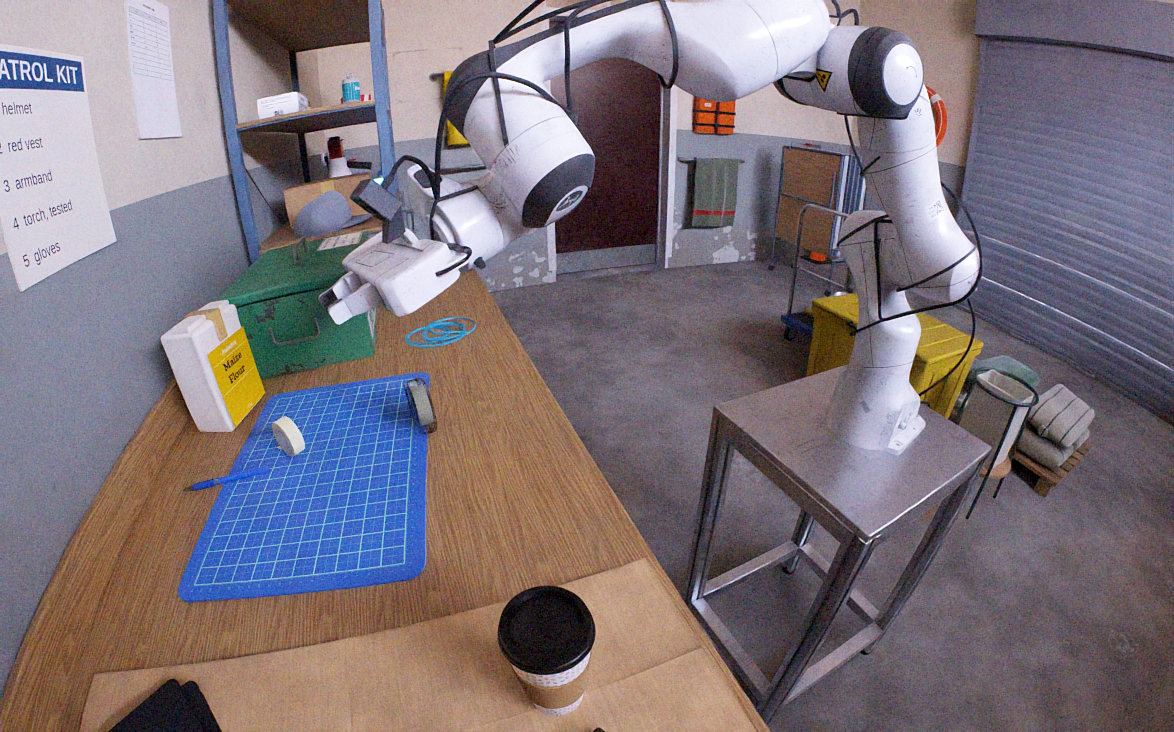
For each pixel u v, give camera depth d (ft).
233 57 3.364
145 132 1.949
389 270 1.322
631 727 1.046
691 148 12.225
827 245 11.358
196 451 2.005
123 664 0.998
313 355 2.724
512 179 1.385
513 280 12.240
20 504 0.941
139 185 1.957
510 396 2.458
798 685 3.102
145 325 2.016
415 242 1.477
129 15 1.535
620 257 13.627
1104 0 4.900
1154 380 6.578
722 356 8.831
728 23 1.252
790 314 9.101
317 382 2.612
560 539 1.632
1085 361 8.257
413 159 1.410
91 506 1.295
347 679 1.118
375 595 1.395
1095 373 8.028
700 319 10.381
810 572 4.564
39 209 1.117
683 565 4.754
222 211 3.271
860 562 2.112
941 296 1.966
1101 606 3.460
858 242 2.276
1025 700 2.890
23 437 1.014
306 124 4.602
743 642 3.932
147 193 2.055
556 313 10.722
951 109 10.197
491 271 11.904
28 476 1.009
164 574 1.344
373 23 3.256
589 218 12.728
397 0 8.011
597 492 1.840
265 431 2.157
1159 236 5.928
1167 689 2.346
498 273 11.999
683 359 8.729
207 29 2.683
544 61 1.356
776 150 13.162
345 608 1.341
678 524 5.260
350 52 8.213
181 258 2.510
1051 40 6.568
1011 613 3.718
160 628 1.149
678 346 9.202
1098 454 5.745
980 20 7.912
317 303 2.594
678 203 12.897
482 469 1.959
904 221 1.900
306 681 1.092
